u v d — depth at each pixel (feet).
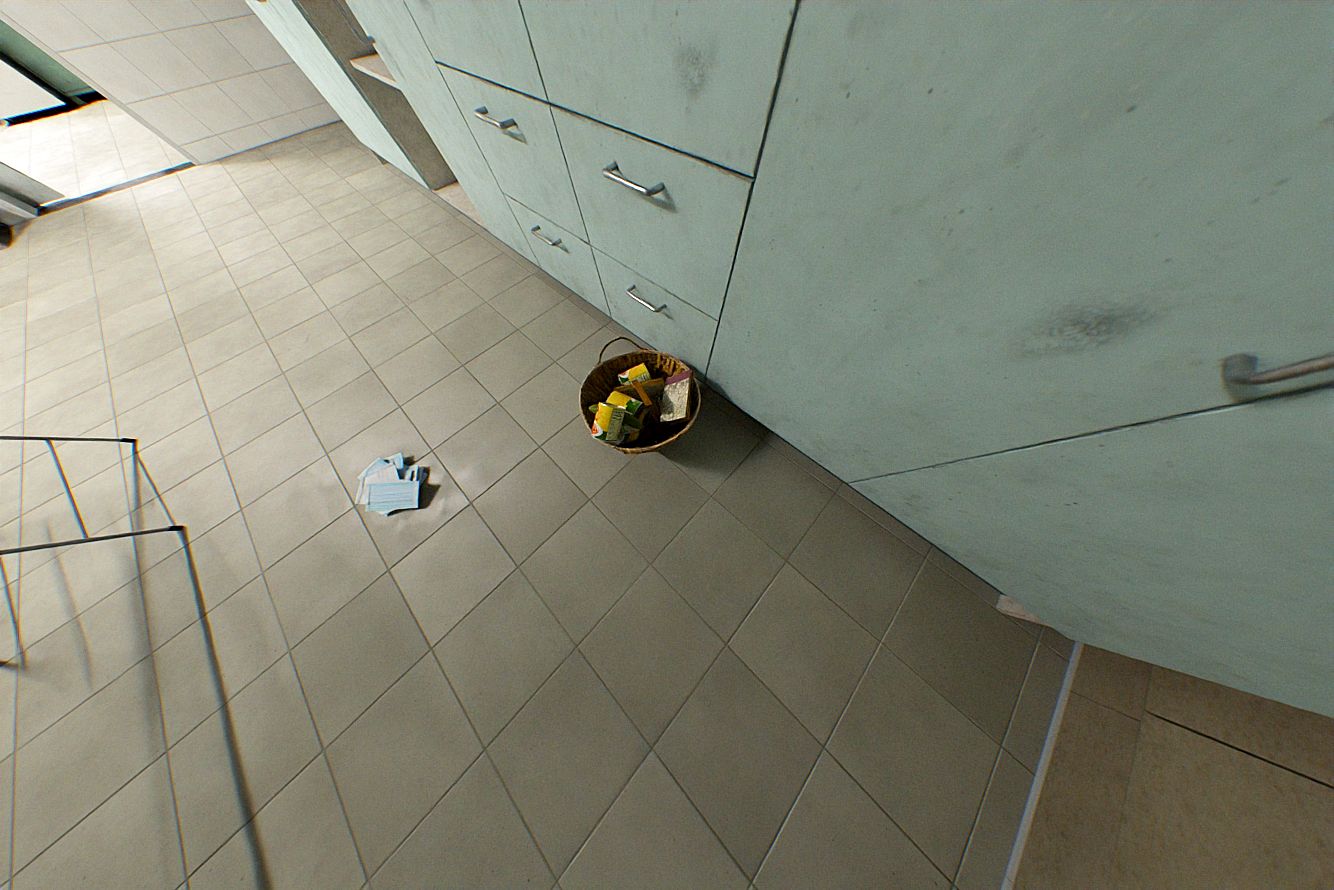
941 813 1.733
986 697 1.958
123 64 5.282
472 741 1.959
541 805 1.813
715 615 2.230
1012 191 0.707
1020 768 1.804
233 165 6.322
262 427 3.181
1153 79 0.513
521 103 1.691
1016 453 1.167
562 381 3.306
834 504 2.572
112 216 5.492
